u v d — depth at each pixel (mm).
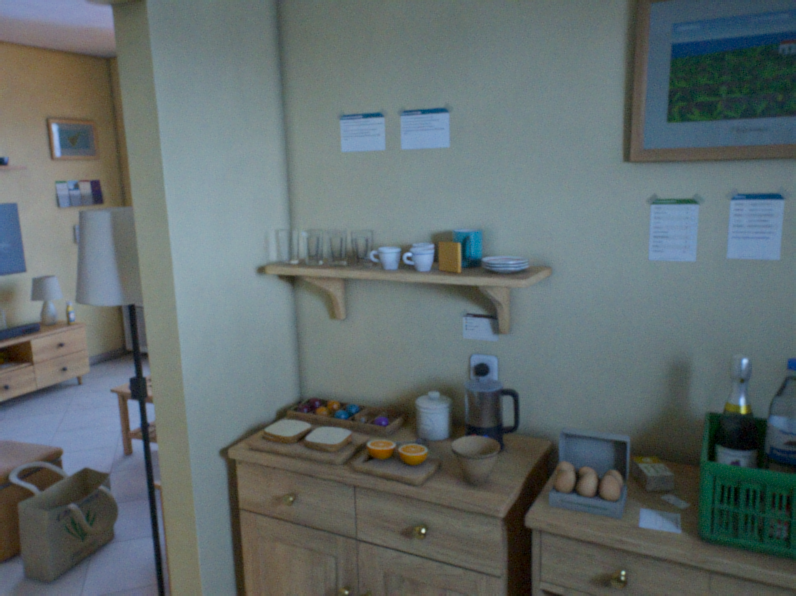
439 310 1961
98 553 3042
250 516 1906
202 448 1866
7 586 2828
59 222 5671
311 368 2217
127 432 4042
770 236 1539
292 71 2046
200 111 1783
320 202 2084
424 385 2029
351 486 1720
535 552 1498
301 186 2106
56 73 5573
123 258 1920
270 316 2093
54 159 5576
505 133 1777
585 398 1806
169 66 1683
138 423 4594
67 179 5712
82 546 2980
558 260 1773
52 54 5534
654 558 1376
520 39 1717
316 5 1968
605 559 1425
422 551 1654
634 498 1536
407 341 2029
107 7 3950
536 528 1465
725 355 1628
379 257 1822
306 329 2197
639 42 1569
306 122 2055
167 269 1742
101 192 5999
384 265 1816
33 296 5267
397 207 1964
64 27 4738
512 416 1914
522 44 1717
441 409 1869
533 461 1737
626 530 1405
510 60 1738
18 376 4966
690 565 1345
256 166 1993
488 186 1825
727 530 1332
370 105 1945
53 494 2977
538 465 1753
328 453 1779
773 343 1576
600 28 1626
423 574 1665
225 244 1896
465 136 1830
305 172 2090
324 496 1767
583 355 1788
